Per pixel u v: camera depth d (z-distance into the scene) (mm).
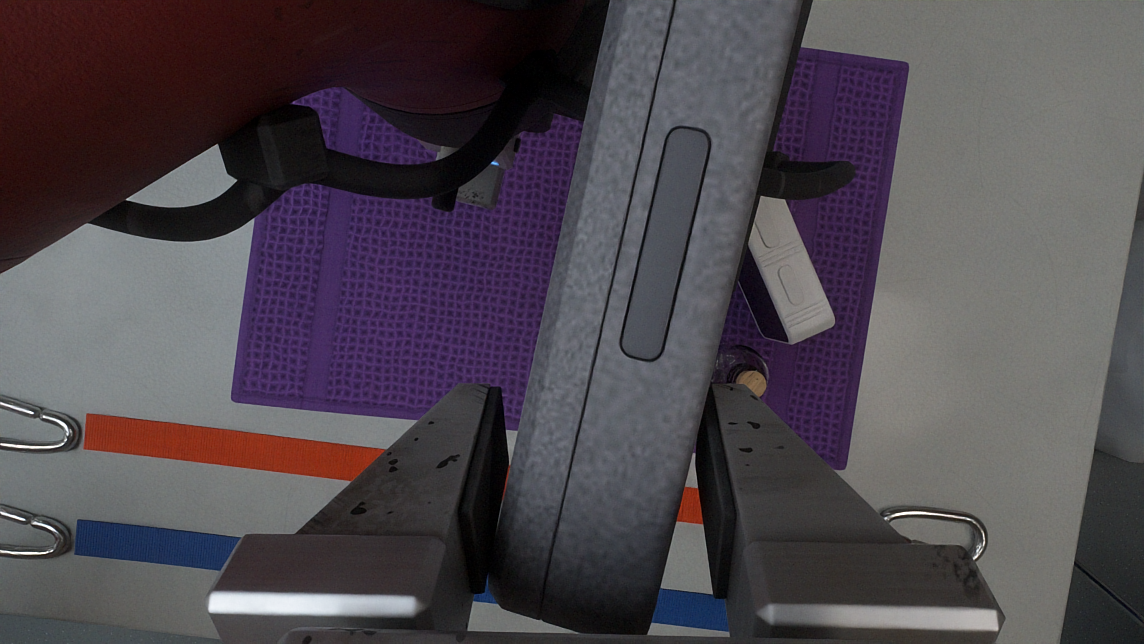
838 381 489
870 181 481
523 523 108
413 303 482
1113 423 1155
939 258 487
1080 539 1389
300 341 482
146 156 107
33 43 83
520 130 229
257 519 492
